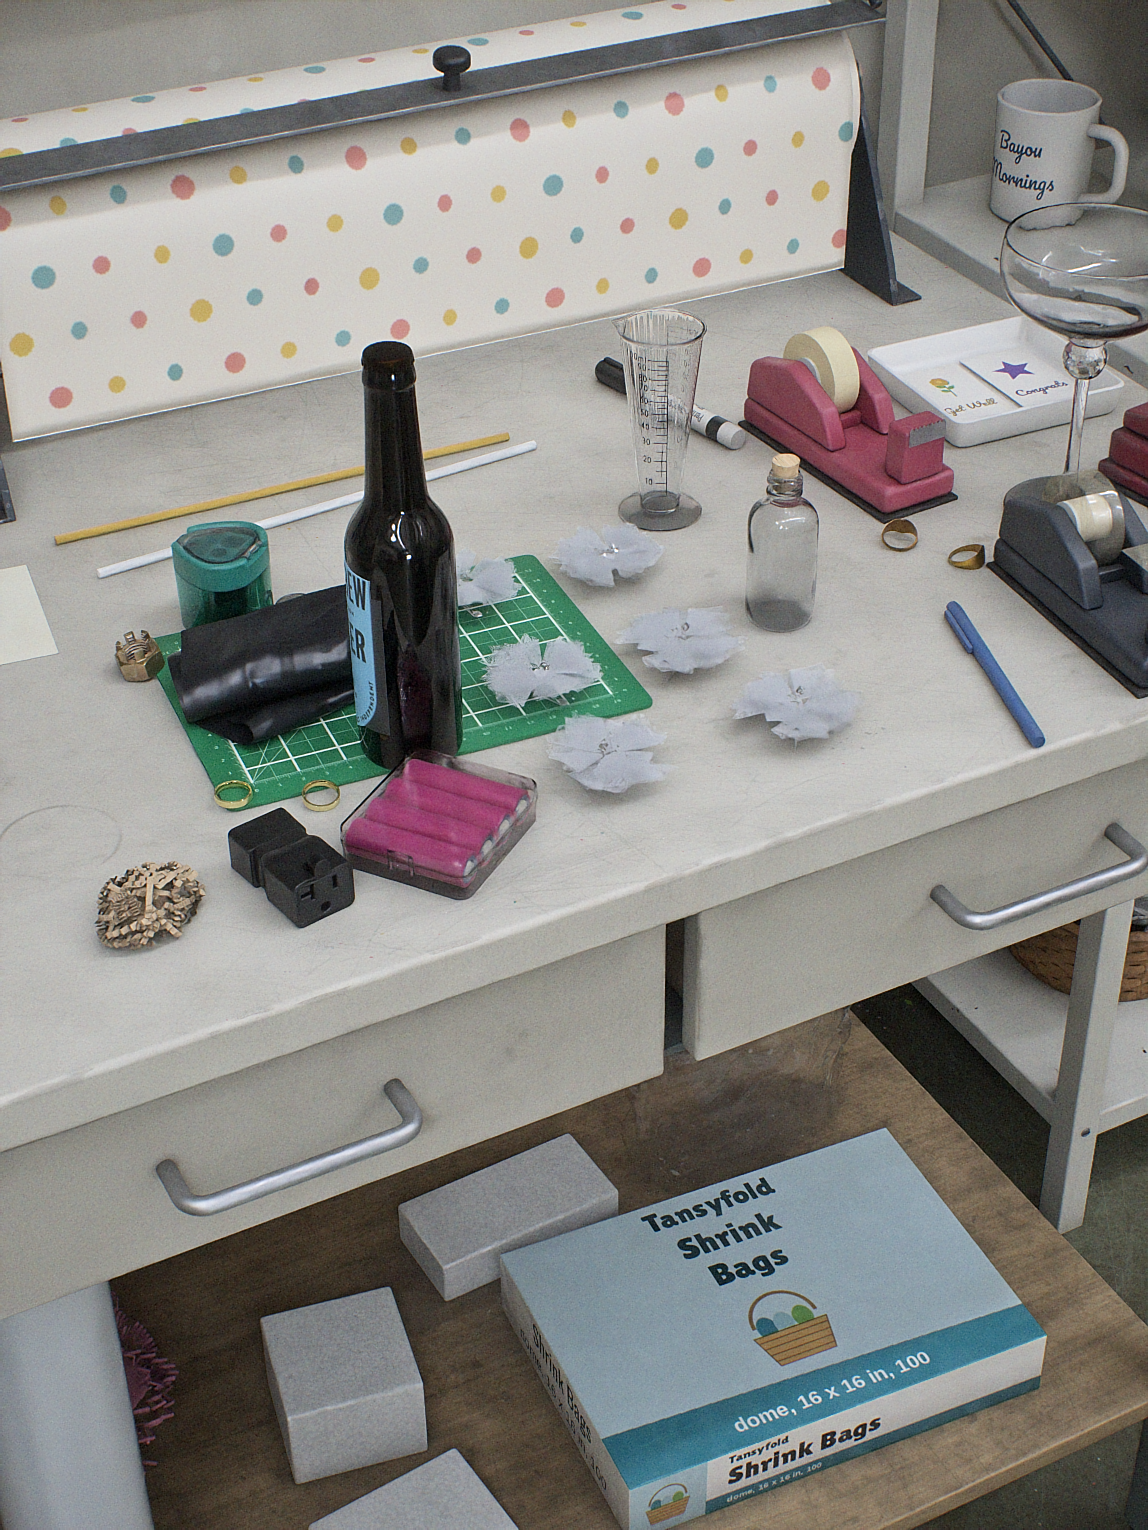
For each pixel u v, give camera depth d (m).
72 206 1.415
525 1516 1.701
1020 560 1.371
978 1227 1.924
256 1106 1.156
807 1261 1.816
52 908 1.152
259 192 1.461
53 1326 1.306
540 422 1.561
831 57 1.614
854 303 1.706
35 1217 1.125
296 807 1.217
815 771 1.238
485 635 1.343
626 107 1.555
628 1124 2.024
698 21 1.592
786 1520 1.696
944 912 1.327
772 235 1.648
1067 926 2.174
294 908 1.128
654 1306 1.781
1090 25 2.022
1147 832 1.377
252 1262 1.901
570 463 1.515
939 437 1.434
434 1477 1.668
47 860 1.183
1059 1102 2.112
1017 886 1.346
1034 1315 1.848
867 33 1.920
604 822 1.203
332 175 1.479
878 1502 1.707
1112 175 1.876
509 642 1.337
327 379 1.616
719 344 1.654
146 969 1.114
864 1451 1.739
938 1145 2.000
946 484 1.459
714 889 1.187
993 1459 1.737
